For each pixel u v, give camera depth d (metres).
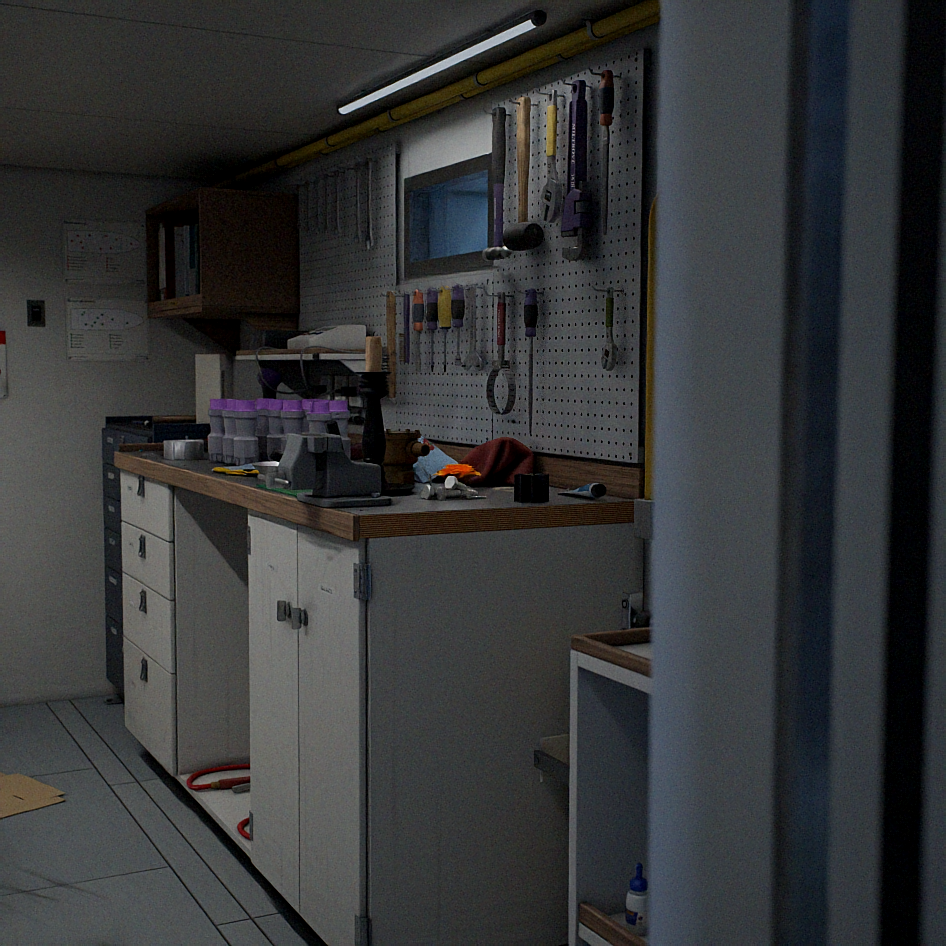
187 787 3.383
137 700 3.783
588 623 2.464
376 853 2.304
